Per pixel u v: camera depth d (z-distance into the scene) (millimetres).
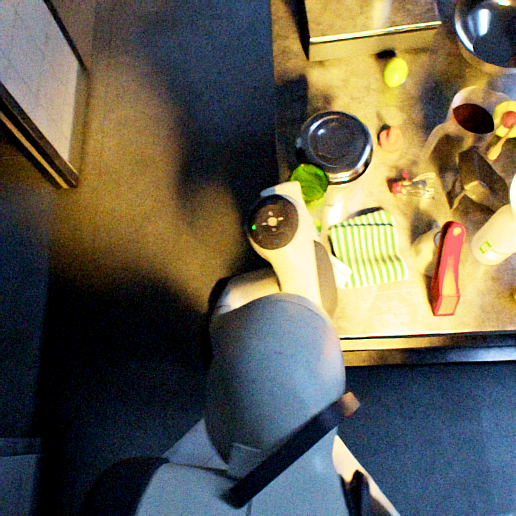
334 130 950
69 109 2094
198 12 2398
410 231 1006
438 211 1015
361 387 1779
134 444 1781
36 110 1800
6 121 1686
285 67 1161
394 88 1118
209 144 2156
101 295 1974
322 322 383
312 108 1119
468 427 1707
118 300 1961
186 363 1859
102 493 281
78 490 1747
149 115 2230
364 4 1098
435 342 1282
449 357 1594
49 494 1751
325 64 1155
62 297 1985
